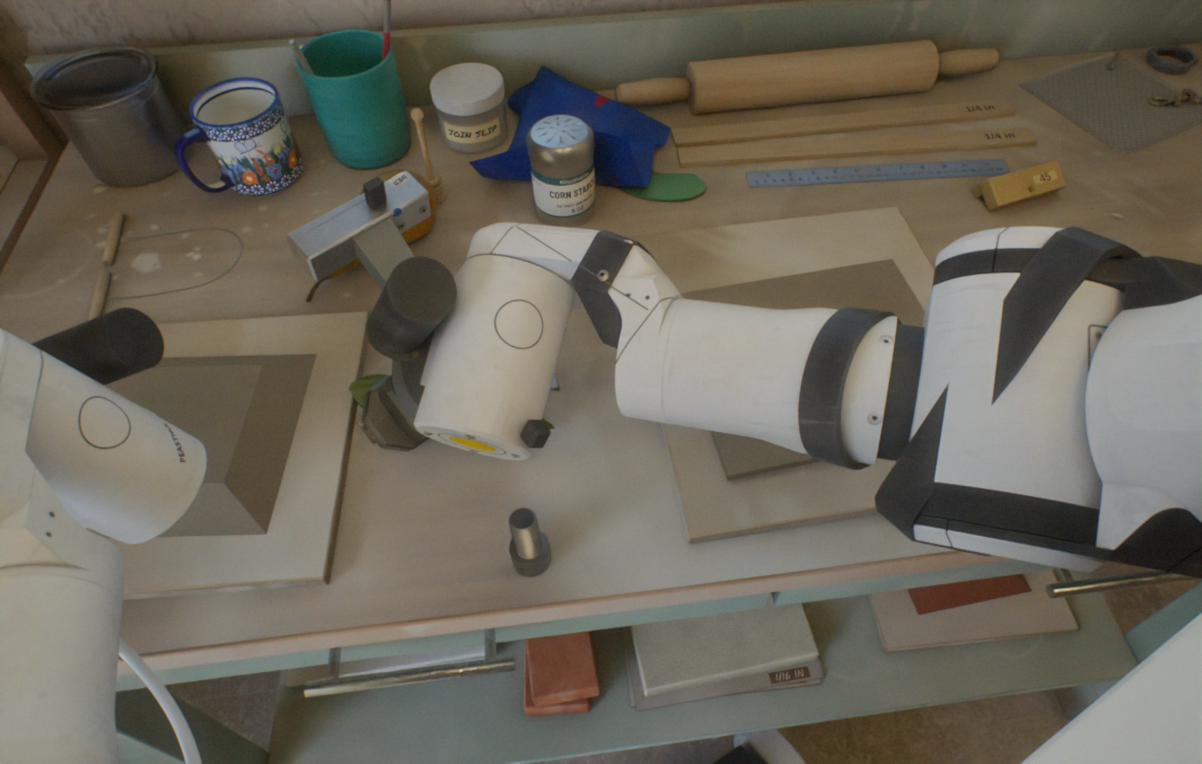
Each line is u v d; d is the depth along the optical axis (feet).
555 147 2.451
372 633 1.871
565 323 1.423
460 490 2.075
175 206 2.796
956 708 4.460
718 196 2.801
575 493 2.067
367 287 2.538
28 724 0.872
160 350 1.375
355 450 2.154
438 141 3.016
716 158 2.902
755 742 3.825
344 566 1.945
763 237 2.604
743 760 3.702
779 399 1.170
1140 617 4.776
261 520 1.963
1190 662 0.258
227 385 2.140
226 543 1.939
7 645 0.925
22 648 0.929
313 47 2.739
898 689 3.709
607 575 1.926
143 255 2.641
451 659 3.706
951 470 0.992
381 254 1.613
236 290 2.536
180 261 2.622
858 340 1.122
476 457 2.138
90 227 2.731
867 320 1.145
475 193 2.823
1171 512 0.869
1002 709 4.455
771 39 3.131
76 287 2.551
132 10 2.856
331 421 2.163
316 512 1.990
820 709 3.657
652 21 3.009
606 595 1.894
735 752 3.774
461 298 1.366
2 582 0.975
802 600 2.347
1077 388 0.951
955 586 3.908
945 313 1.060
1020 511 0.938
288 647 1.874
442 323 1.430
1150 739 0.236
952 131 3.031
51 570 1.010
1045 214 2.731
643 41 3.069
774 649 3.702
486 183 2.857
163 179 2.891
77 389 1.209
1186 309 0.878
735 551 1.962
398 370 1.635
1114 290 0.976
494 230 1.383
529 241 1.354
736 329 1.211
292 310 2.479
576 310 2.467
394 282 1.259
